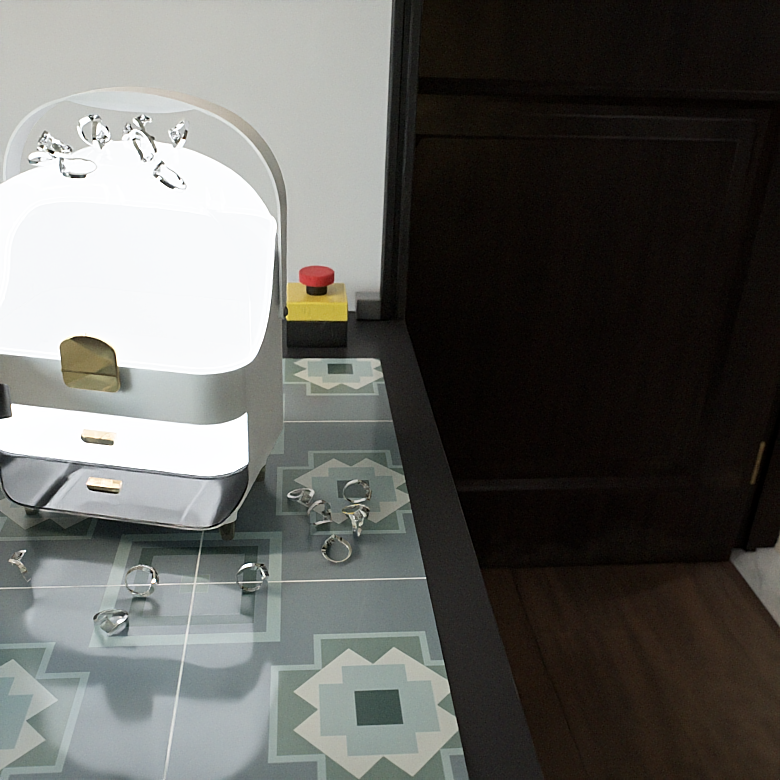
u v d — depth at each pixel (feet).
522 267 5.027
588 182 4.842
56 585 1.972
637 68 4.584
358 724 1.648
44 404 1.967
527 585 5.864
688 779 4.506
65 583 1.979
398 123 3.167
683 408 5.574
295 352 3.188
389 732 1.634
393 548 2.145
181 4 3.019
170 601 1.938
